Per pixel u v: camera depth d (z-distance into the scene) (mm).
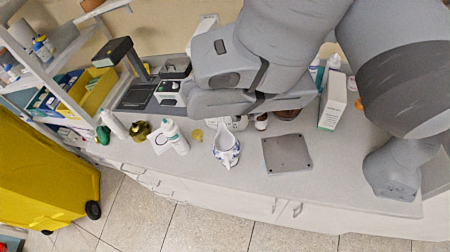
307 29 110
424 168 441
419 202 415
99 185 1813
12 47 423
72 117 939
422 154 297
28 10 732
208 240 1361
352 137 575
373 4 88
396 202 440
